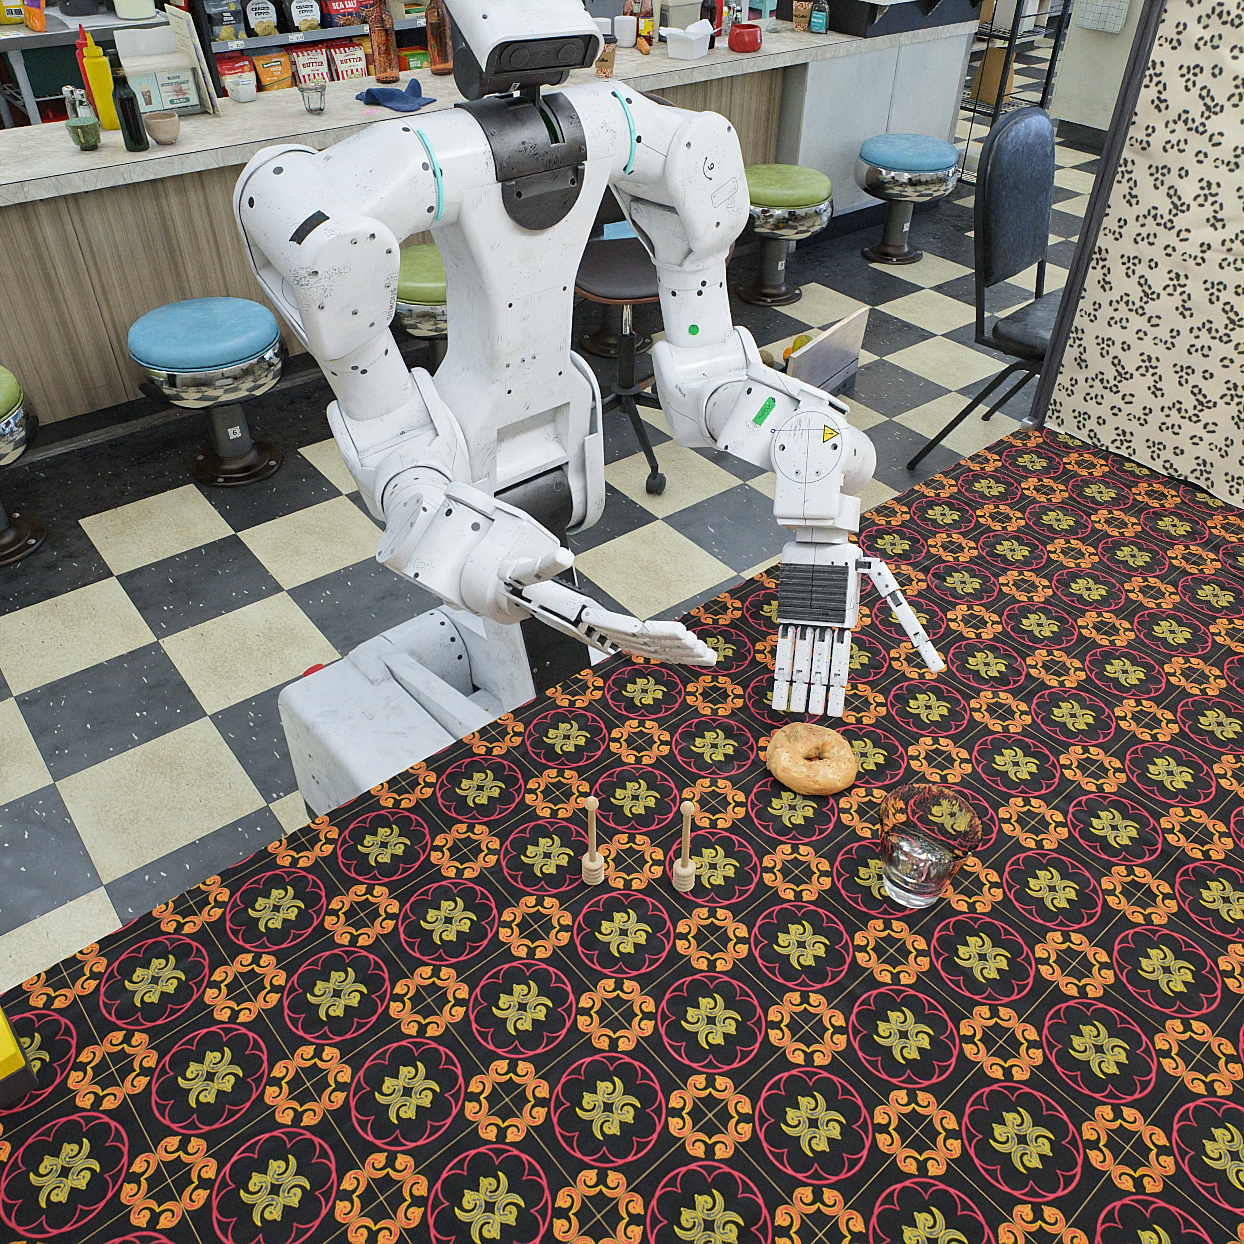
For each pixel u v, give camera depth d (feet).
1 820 6.479
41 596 8.214
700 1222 2.472
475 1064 2.767
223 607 8.131
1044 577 4.465
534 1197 2.512
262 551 8.713
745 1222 2.473
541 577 2.502
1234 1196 2.530
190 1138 2.611
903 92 14.017
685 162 3.775
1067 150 18.189
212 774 6.791
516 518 2.911
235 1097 2.692
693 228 3.961
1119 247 4.875
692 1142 2.616
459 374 4.020
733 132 3.867
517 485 4.366
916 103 14.280
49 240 9.031
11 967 5.693
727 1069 2.763
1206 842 3.367
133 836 6.394
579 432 4.369
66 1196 2.502
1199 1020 2.886
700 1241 2.440
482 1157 2.582
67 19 12.362
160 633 7.881
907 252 14.050
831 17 13.331
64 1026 2.838
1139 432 5.158
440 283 9.624
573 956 3.021
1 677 7.486
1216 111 4.330
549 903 3.160
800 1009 2.899
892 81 13.786
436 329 9.754
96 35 12.101
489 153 3.329
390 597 8.251
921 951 3.046
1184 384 4.888
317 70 14.540
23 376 9.444
